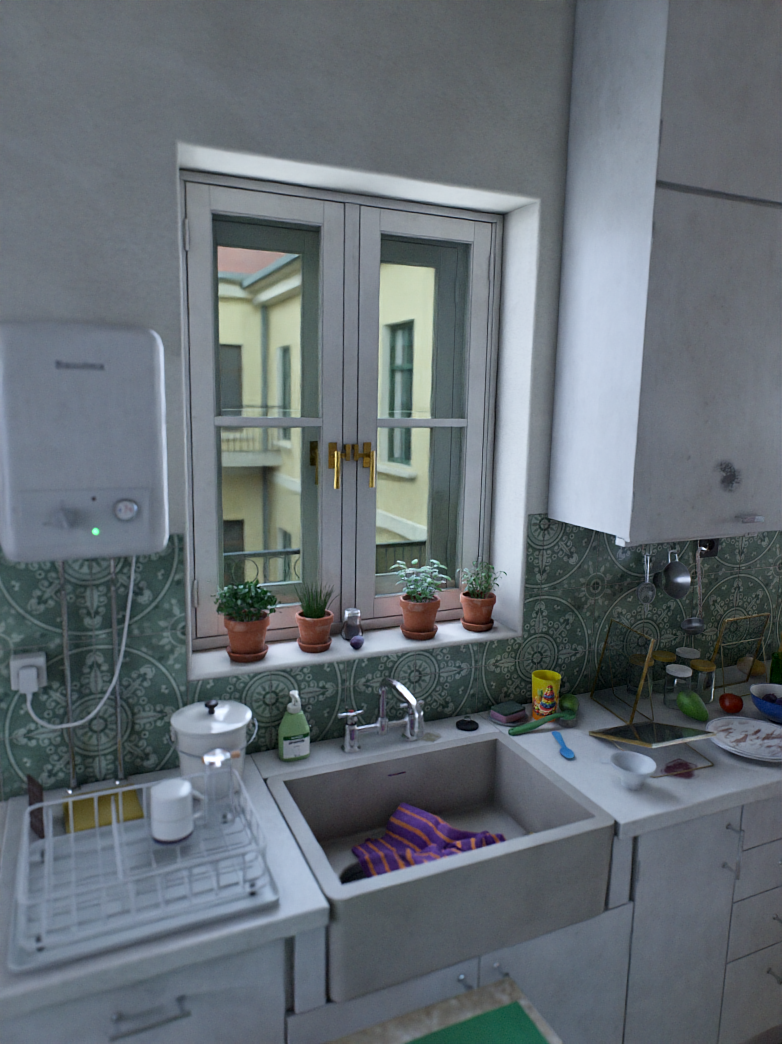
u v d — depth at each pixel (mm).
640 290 1696
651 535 1801
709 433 1827
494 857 1408
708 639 2412
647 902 1634
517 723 1996
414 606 1982
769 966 1861
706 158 1687
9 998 1069
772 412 1906
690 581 2213
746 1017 1855
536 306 1947
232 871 1350
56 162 1444
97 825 1420
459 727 1956
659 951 1677
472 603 2068
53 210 1454
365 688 1911
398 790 1802
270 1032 1284
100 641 1618
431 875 1352
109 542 1340
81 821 1483
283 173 1716
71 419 1284
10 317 1453
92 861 1372
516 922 1463
